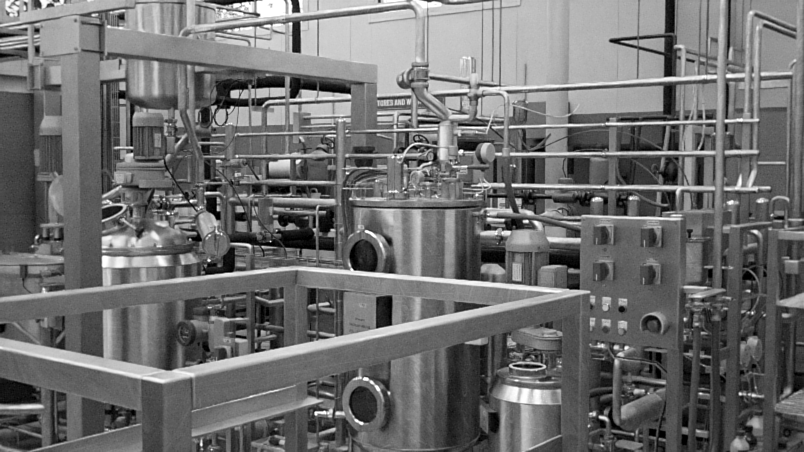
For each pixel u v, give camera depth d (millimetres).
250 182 6066
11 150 6225
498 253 5011
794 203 3757
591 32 9359
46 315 1067
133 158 4936
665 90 8778
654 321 3121
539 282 3856
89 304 1110
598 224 3223
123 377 663
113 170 6845
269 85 7456
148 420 649
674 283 3115
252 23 4652
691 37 8768
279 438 4479
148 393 648
